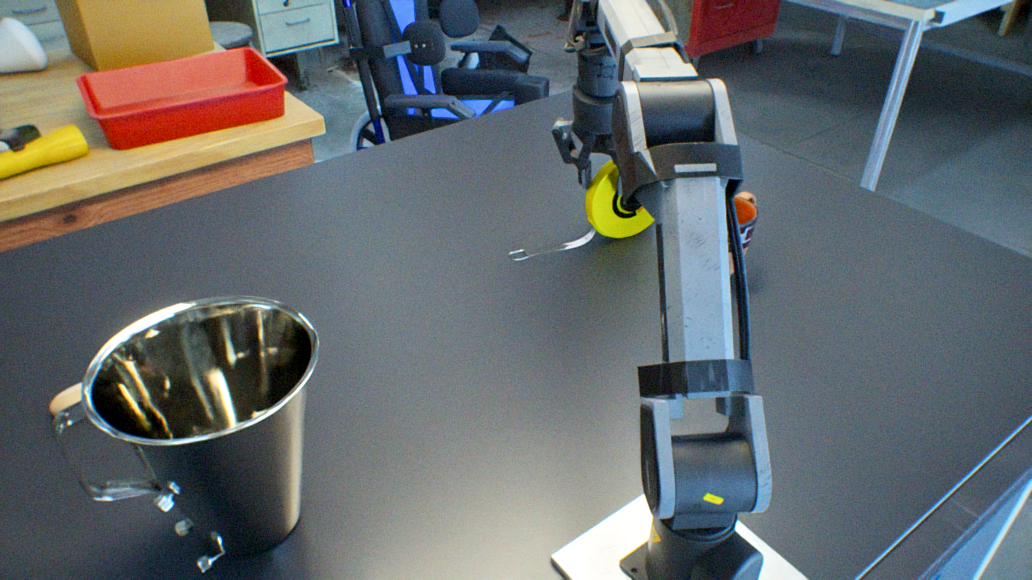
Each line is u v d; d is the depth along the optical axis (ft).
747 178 4.137
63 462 2.476
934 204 9.727
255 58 5.158
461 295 3.241
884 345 2.978
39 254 3.492
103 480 2.415
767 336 3.021
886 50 14.728
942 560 2.276
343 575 2.141
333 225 3.713
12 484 2.401
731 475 1.797
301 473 2.171
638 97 1.962
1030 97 12.751
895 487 2.403
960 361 2.901
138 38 5.485
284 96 4.771
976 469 2.470
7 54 5.265
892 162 10.716
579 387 2.775
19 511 2.316
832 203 3.911
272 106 4.734
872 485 2.410
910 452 2.524
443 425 2.617
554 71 13.703
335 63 14.009
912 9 7.092
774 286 3.303
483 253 3.512
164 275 3.356
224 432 1.740
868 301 3.216
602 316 3.124
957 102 12.558
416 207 3.862
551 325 3.074
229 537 2.089
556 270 3.399
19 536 2.243
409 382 2.794
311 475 2.435
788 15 16.657
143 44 5.525
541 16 16.526
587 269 3.406
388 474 2.439
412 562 2.176
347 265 3.426
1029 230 9.206
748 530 2.234
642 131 1.924
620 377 2.820
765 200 3.935
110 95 4.896
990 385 2.792
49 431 2.588
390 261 3.454
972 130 11.632
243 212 3.814
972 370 2.859
